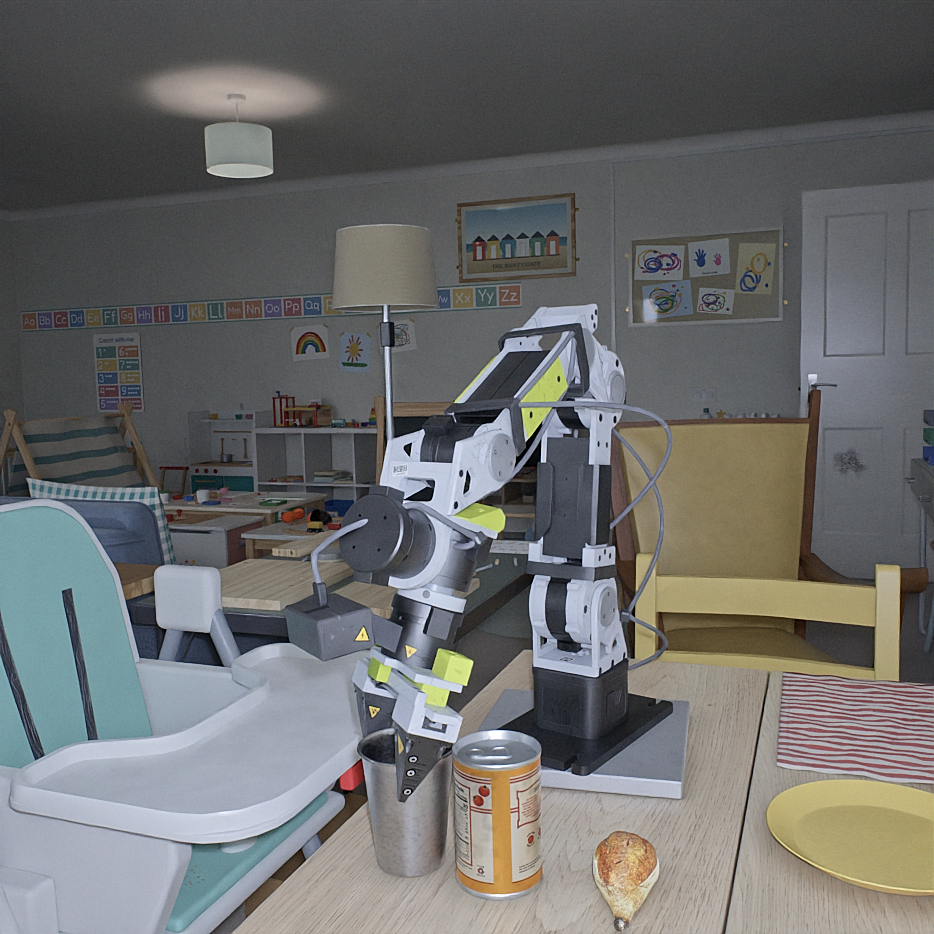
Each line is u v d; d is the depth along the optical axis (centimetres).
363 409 662.6
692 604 144.0
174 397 719.3
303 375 677.1
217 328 699.1
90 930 97.0
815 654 218.7
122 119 491.7
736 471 247.7
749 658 141.6
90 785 95.4
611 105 488.7
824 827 82.7
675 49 403.6
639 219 581.2
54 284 749.6
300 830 120.4
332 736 106.6
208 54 394.9
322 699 118.7
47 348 758.8
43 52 387.3
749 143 553.9
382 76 430.5
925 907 71.1
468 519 78.9
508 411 81.8
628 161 579.5
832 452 485.7
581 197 592.6
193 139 537.4
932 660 356.1
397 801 75.8
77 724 124.6
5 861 100.4
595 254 593.1
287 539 422.1
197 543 437.8
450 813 88.2
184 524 442.2
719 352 572.3
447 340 634.7
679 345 580.3
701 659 143.3
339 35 376.4
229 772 97.7
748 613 142.2
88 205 726.5
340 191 651.8
